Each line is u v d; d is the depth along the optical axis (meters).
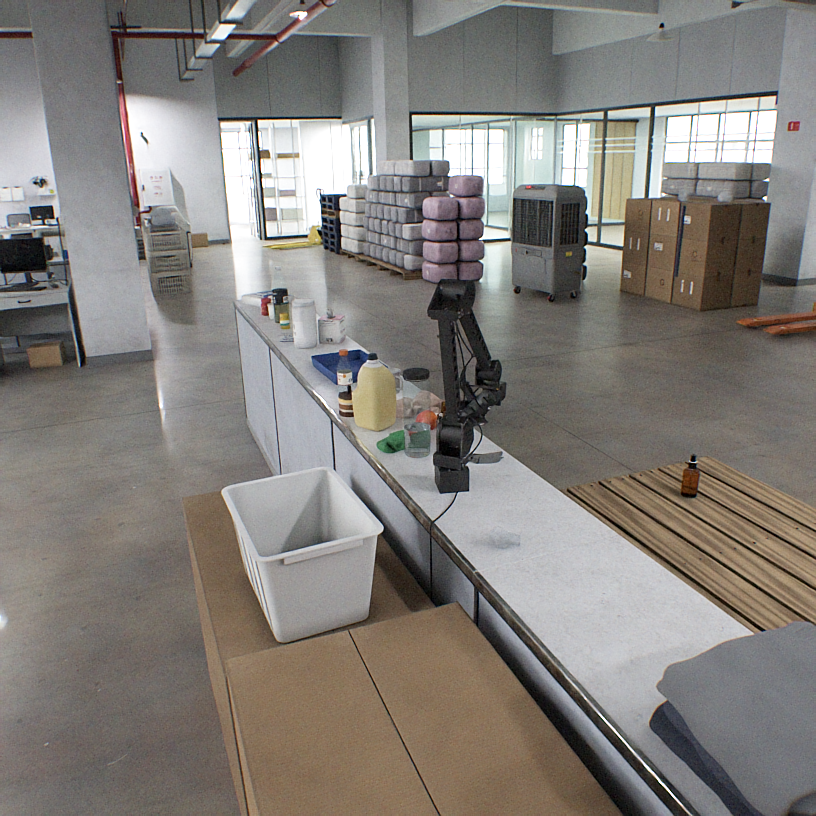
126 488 4.055
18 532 3.577
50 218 13.881
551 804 1.054
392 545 2.143
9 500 3.929
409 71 13.455
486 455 2.124
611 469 4.161
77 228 6.148
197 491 4.003
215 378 6.099
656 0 11.392
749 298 8.490
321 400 2.699
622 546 1.650
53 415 5.284
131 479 4.171
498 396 2.153
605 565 1.576
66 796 2.039
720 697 0.990
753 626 1.828
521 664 1.425
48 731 2.286
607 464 4.230
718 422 4.843
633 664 1.263
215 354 6.865
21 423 5.131
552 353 6.624
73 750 2.210
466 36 13.653
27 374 6.368
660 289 8.820
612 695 1.190
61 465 4.386
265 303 4.193
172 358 6.764
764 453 4.323
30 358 6.515
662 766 1.043
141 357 6.702
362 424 2.392
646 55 12.133
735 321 7.750
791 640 1.101
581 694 1.195
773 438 4.547
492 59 13.997
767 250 10.138
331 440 2.684
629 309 8.438
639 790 1.089
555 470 4.168
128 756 2.188
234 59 15.277
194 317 8.551
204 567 1.877
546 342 7.017
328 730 1.209
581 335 7.262
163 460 4.432
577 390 5.570
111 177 6.125
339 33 12.867
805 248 9.605
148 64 14.670
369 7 12.911
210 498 2.268
